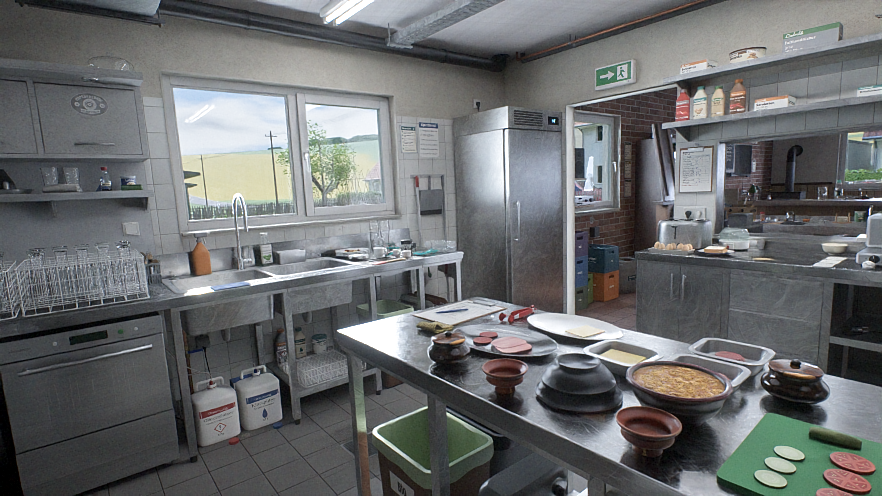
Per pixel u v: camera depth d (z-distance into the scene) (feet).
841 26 8.115
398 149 12.586
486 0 8.759
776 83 9.323
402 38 10.744
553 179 13.279
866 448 2.635
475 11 9.416
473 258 13.632
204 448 8.372
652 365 3.416
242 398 8.838
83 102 7.524
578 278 16.043
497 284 12.980
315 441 8.446
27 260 7.985
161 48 8.959
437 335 4.357
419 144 13.012
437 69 13.187
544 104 13.814
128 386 7.214
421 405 9.672
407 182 12.864
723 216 10.923
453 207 14.002
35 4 6.983
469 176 13.324
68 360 6.715
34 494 6.621
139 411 7.337
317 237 11.323
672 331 9.740
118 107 7.823
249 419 8.894
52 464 6.697
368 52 11.769
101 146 7.723
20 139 7.085
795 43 8.464
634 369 3.333
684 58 10.615
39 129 7.212
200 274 9.403
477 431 5.437
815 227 13.348
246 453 8.149
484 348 4.649
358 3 9.275
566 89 13.158
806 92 8.968
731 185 27.686
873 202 13.417
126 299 7.227
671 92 22.008
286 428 8.964
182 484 7.338
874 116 8.260
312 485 7.173
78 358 6.787
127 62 8.639
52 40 7.947
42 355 6.525
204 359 9.928
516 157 12.221
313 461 7.817
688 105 10.063
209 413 8.405
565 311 14.168
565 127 13.343
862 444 2.676
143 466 7.464
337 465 7.672
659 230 10.310
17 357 6.358
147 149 8.135
